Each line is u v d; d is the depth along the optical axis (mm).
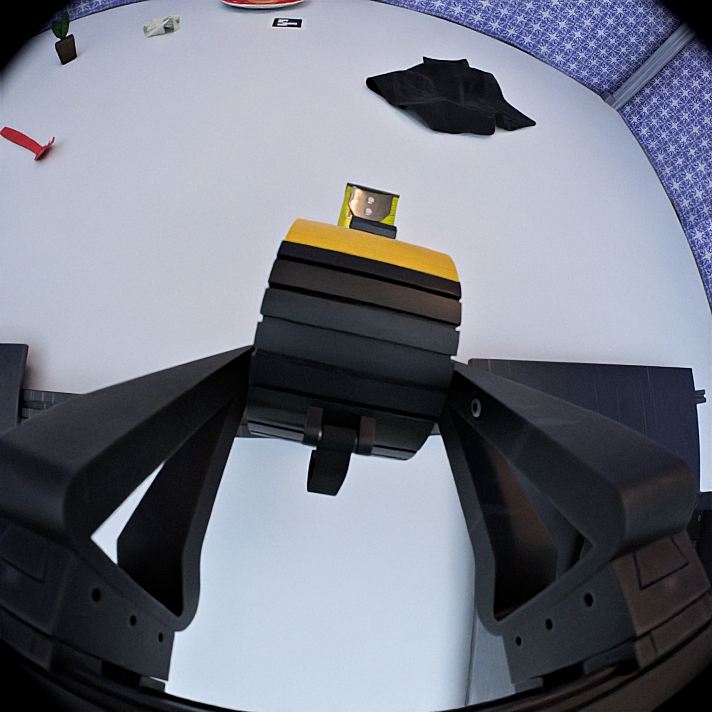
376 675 187
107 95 243
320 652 184
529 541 65
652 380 292
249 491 204
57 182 210
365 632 196
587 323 313
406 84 329
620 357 318
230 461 206
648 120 506
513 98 408
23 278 186
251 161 262
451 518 232
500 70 434
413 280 85
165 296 219
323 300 78
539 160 369
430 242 283
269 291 77
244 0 336
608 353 313
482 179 324
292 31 336
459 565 224
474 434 85
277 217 254
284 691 168
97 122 233
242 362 90
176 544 57
